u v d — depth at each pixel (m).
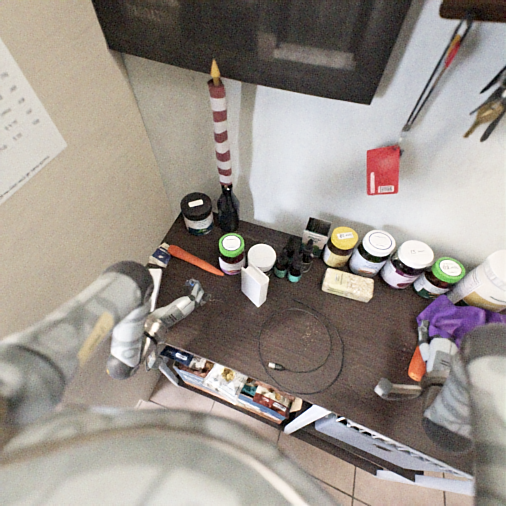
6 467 0.182
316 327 0.722
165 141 0.795
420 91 0.513
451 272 0.685
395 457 0.864
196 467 0.171
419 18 0.449
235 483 0.168
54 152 0.560
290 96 0.587
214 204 0.932
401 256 0.698
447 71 0.484
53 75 0.525
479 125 0.527
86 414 0.219
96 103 0.619
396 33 0.439
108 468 0.170
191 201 0.814
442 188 0.634
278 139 0.668
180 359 1.079
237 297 0.763
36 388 0.257
